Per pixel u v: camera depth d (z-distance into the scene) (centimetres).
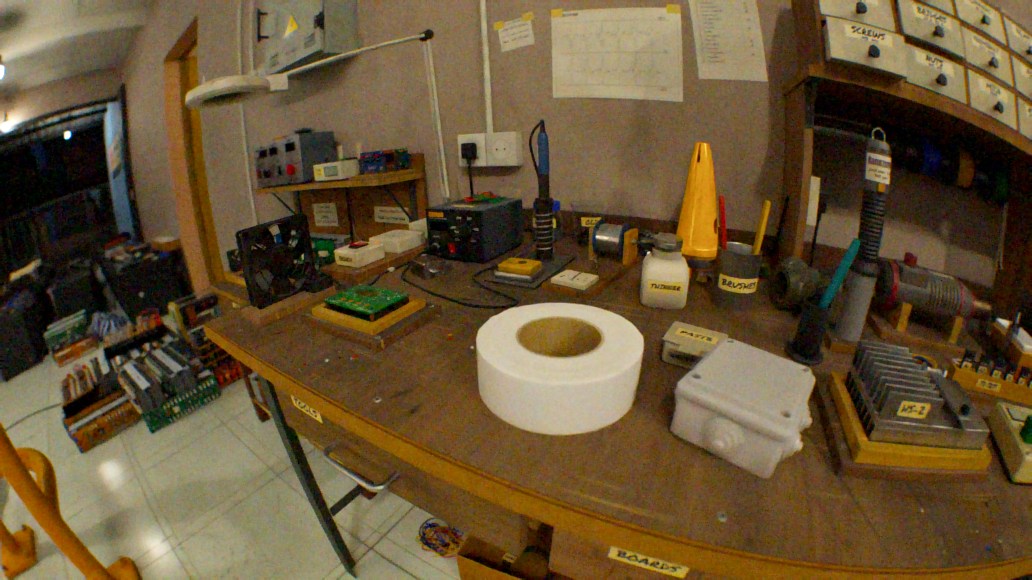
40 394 147.8
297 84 133.6
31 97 219.6
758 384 25.6
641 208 85.9
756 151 66.8
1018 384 13.6
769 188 67.9
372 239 82.8
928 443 16.4
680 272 49.9
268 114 150.3
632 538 21.8
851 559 14.0
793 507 19.8
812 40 37.5
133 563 72.5
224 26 152.2
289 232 60.7
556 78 84.8
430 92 92.3
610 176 87.2
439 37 96.2
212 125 185.9
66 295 233.9
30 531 59.4
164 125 241.6
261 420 150.2
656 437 29.6
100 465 109.3
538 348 40.8
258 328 53.5
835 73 35.1
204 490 110.8
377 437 33.6
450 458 29.5
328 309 53.0
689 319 49.1
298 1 98.9
